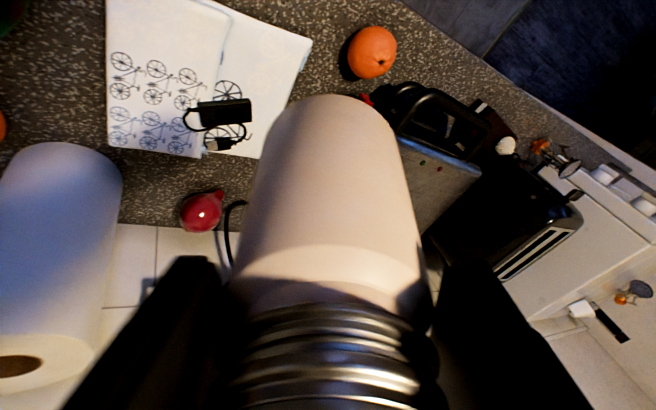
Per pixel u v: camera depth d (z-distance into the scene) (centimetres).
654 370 86.0
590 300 81.9
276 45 34.3
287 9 33.0
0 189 29.8
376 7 35.8
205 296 5.7
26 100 31.2
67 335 23.5
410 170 42.6
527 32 156.6
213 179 45.8
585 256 63.7
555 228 53.2
